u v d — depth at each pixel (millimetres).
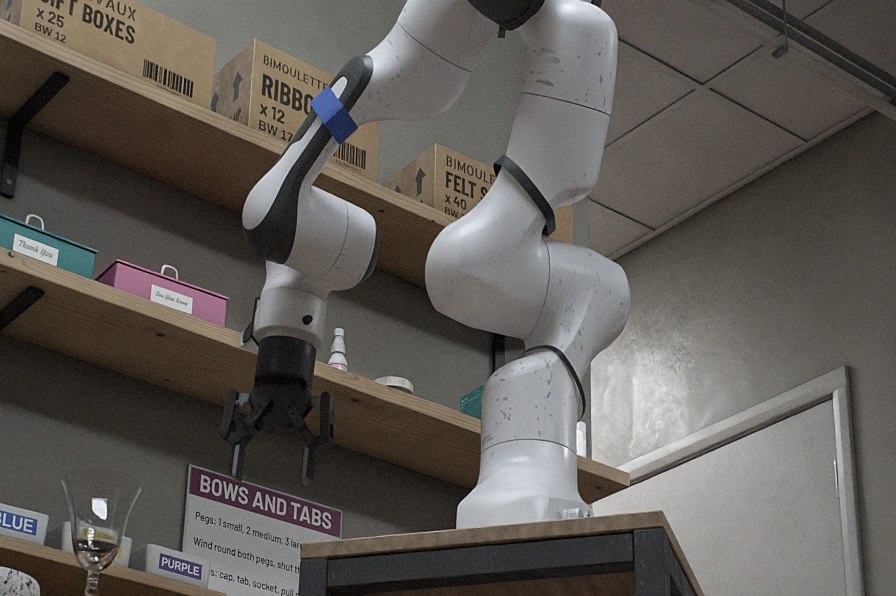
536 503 1840
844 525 4422
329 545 1794
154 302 2623
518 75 3597
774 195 4949
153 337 2668
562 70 2017
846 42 4469
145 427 2785
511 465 1929
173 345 2691
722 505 4807
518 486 1864
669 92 4676
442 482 3144
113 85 2699
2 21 2598
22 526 2342
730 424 4839
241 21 3164
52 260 2568
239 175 2919
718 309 5016
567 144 2018
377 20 3385
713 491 4849
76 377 2733
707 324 5038
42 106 2741
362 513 3009
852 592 4345
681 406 5038
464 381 3250
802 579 4508
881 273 4553
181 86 2798
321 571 1785
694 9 4362
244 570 2817
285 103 2922
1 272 2498
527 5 2026
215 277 2959
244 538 2835
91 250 2616
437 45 2132
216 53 3105
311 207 2176
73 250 2597
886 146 4652
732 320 4958
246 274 3003
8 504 2596
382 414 2899
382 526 3028
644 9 4366
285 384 2246
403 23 2153
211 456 2848
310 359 2254
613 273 2076
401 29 2153
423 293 3250
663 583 1678
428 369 3202
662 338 5179
